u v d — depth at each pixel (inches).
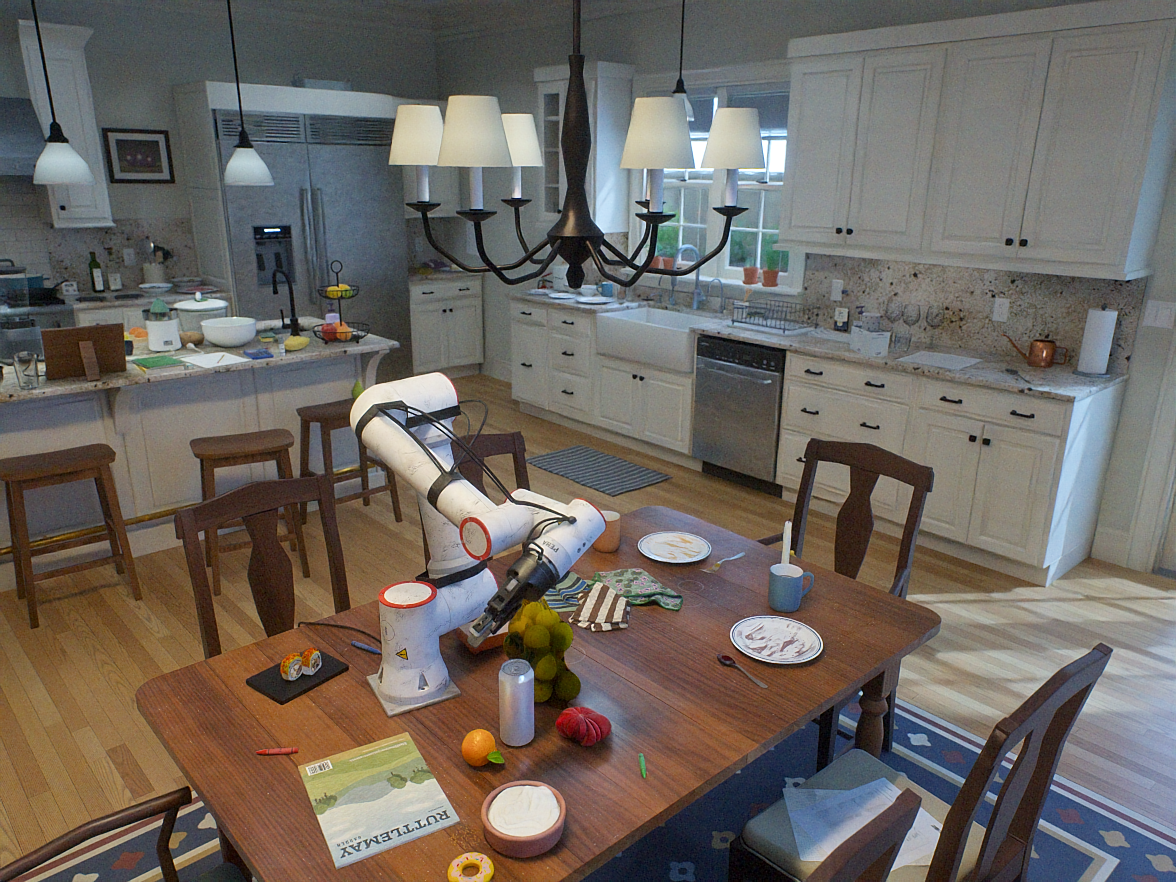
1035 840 98.70
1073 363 166.04
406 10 281.68
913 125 166.82
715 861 94.84
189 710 69.67
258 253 249.14
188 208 255.81
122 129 239.46
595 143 231.19
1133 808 104.28
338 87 258.29
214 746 65.44
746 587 90.72
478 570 73.58
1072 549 163.23
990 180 158.46
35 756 111.03
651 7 223.92
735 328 200.76
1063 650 137.69
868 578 160.55
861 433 175.43
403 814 58.49
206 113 231.83
